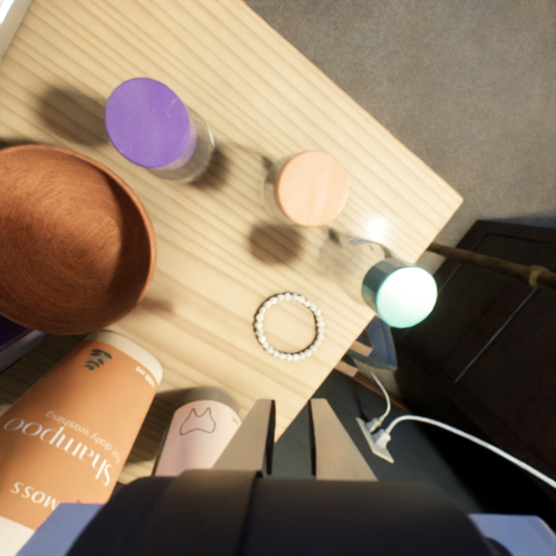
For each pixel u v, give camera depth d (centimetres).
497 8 90.8
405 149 24.2
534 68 96.4
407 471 73.5
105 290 22.6
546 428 59.7
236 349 27.2
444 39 91.5
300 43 87.8
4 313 19.0
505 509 92.0
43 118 21.1
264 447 10.8
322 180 13.5
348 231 25.4
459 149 100.5
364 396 101.5
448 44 92.0
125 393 20.7
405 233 26.0
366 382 112.7
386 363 86.5
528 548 5.1
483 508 82.5
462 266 102.0
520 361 70.4
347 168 24.1
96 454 16.1
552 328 68.5
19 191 19.7
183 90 21.5
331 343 28.0
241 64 21.5
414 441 94.0
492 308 83.3
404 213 25.5
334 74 90.8
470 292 93.3
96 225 22.5
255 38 21.2
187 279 25.1
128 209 21.4
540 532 5.4
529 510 105.3
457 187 103.8
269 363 27.9
